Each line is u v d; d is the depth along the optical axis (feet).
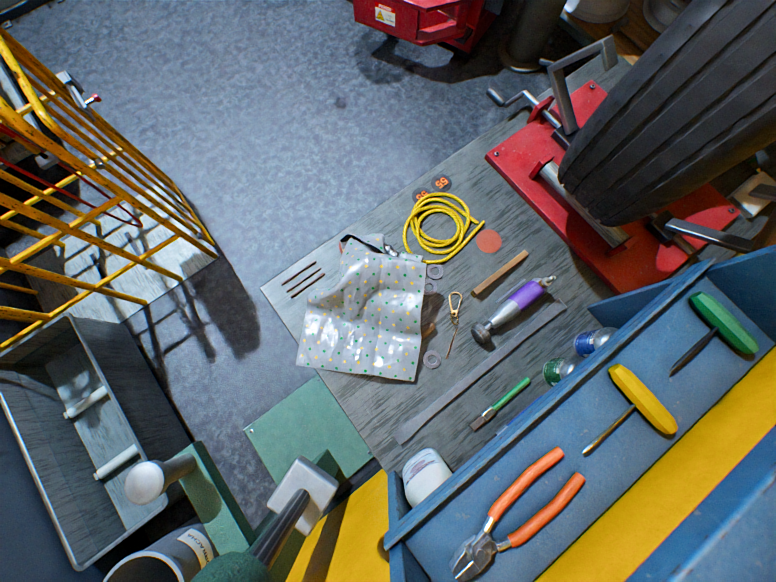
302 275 2.592
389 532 1.351
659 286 1.841
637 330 1.522
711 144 1.255
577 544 1.313
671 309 1.545
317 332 2.446
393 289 2.338
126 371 4.543
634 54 5.908
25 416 4.102
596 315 2.457
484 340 2.326
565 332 2.469
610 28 6.060
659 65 1.258
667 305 1.550
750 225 2.673
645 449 1.398
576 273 2.582
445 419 2.324
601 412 1.435
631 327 1.497
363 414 2.335
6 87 5.739
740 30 1.081
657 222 2.525
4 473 3.629
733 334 1.444
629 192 1.599
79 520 3.879
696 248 2.557
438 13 6.148
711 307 1.467
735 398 1.410
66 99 3.652
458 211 2.703
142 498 1.861
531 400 2.351
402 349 2.342
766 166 2.857
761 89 1.097
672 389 1.457
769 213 2.698
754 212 2.619
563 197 2.548
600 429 1.418
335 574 2.575
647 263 2.530
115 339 4.774
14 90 5.726
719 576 0.512
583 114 2.869
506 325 2.485
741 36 1.092
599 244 2.570
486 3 5.582
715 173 1.337
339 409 4.918
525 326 2.482
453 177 2.798
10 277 5.414
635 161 1.486
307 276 2.571
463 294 2.546
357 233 2.677
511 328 2.479
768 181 2.685
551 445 1.404
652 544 1.111
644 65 1.309
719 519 0.543
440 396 2.362
